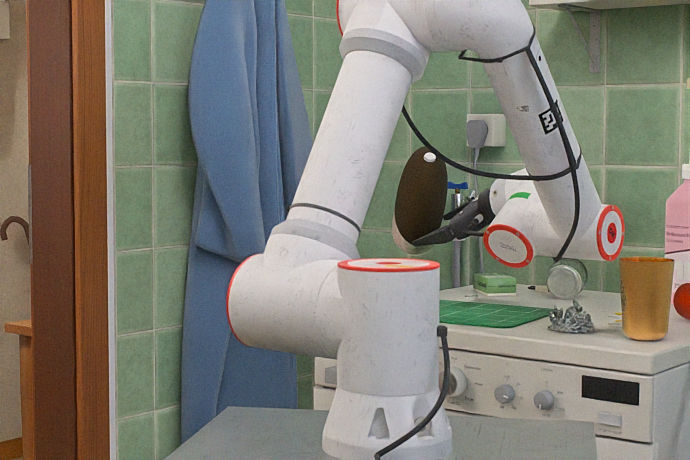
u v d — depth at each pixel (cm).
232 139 225.3
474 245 257.7
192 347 231.6
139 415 229.4
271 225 235.1
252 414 158.5
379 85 154.9
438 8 152.9
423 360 137.1
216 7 226.7
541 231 176.4
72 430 218.5
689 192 211.0
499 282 224.3
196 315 231.6
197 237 228.2
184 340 232.9
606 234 172.6
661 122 230.3
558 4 227.5
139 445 229.5
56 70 215.9
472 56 255.5
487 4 151.8
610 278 238.6
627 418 169.0
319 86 264.9
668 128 229.5
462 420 155.5
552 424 153.5
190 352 231.7
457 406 186.4
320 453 139.3
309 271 143.7
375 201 273.3
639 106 232.9
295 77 243.2
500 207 192.2
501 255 182.2
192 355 231.5
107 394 221.8
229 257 228.6
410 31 156.8
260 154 234.7
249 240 226.3
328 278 141.3
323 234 147.0
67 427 219.3
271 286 145.3
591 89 239.0
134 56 224.1
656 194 231.8
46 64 217.5
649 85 231.7
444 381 135.4
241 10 229.6
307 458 137.2
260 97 234.2
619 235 175.7
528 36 155.0
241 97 226.7
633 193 234.7
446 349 137.7
